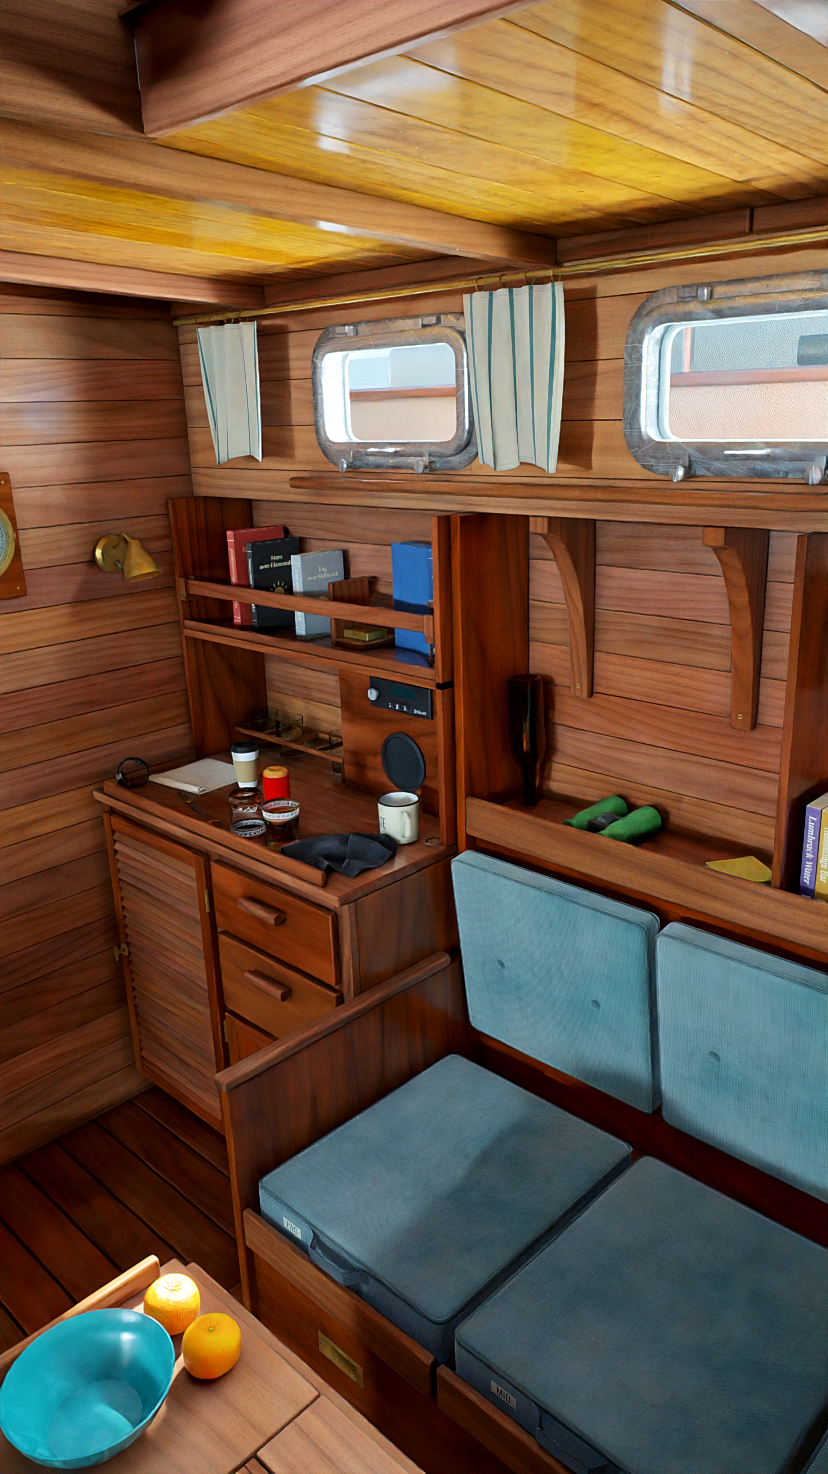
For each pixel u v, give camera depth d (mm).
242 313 2127
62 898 2527
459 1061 2173
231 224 1590
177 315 2426
